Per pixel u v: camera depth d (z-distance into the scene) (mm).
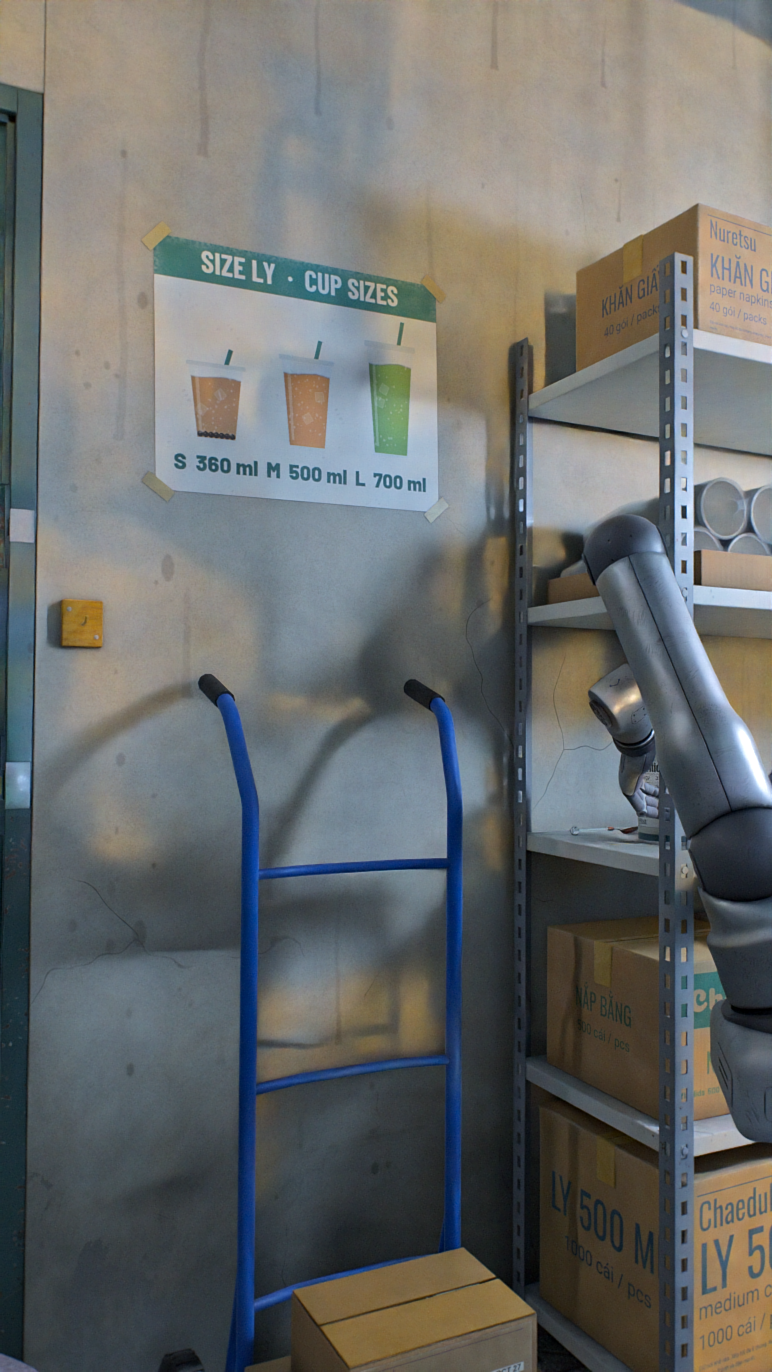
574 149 2016
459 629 1879
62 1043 1560
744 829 1062
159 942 1628
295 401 1744
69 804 1572
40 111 1577
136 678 1621
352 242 1801
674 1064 1510
